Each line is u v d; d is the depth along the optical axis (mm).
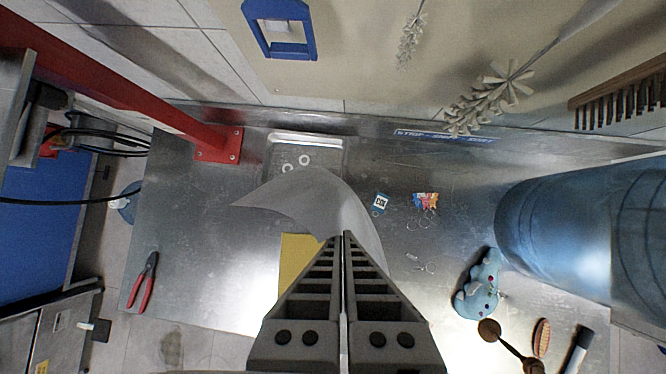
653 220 837
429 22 240
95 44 373
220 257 629
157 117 424
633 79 225
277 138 641
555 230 562
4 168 218
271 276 611
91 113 612
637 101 236
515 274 559
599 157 559
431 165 606
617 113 246
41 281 1225
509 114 434
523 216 572
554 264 554
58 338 1282
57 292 1352
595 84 301
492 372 541
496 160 593
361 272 95
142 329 1487
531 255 561
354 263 105
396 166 614
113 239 1573
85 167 1374
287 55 247
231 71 406
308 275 95
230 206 642
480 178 591
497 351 545
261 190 294
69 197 1310
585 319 535
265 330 63
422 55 290
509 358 541
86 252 1581
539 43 248
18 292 1137
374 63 317
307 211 154
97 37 353
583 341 518
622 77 234
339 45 291
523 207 574
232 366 1412
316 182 236
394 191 607
